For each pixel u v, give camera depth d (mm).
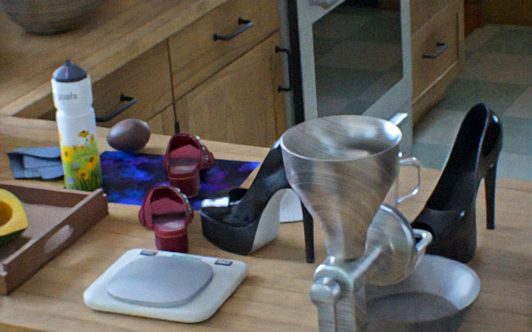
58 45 3364
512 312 2132
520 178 4784
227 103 3866
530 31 6077
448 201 2316
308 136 1913
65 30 3433
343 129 1922
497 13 6170
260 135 4053
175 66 3596
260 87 4020
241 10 3858
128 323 2178
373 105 4562
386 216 1949
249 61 3931
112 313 2209
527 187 2510
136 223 2486
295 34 4078
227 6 3790
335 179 1799
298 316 2163
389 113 4683
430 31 5068
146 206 2450
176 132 3632
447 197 2314
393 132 1876
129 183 2637
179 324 2165
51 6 3346
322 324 1885
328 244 1893
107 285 2226
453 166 2305
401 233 1948
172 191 2473
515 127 5171
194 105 3701
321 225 1874
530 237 2342
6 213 2438
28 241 2435
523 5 6107
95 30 3445
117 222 2494
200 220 2480
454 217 2239
